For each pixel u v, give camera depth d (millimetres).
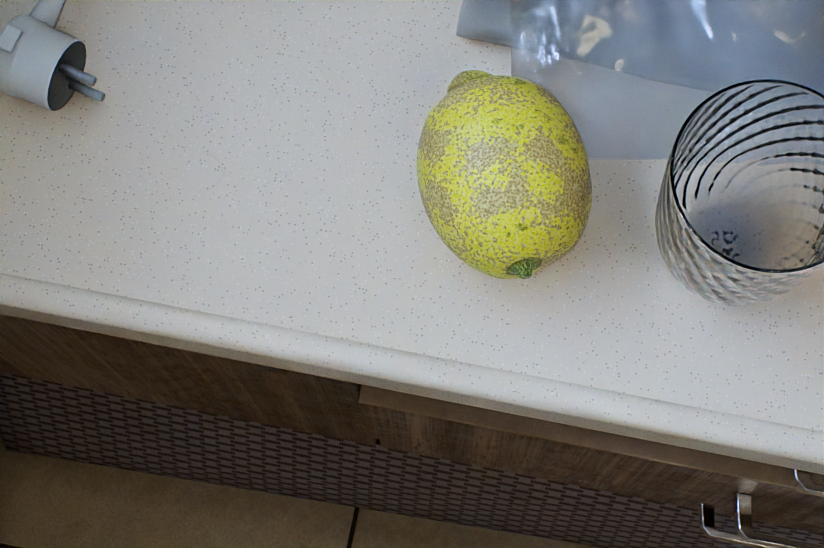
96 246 696
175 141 708
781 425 669
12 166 707
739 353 678
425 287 689
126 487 1549
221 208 700
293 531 1535
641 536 1479
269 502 1543
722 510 1364
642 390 675
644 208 696
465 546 1528
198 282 691
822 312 682
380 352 679
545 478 1394
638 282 687
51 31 690
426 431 1142
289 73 716
